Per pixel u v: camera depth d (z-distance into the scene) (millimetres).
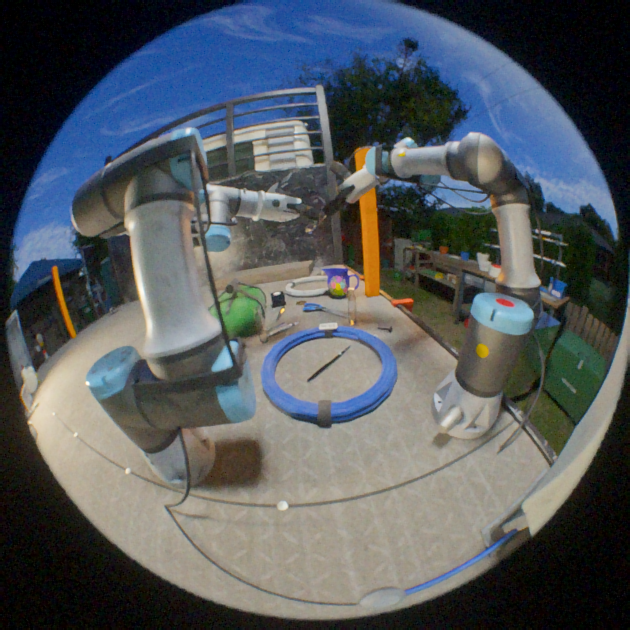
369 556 80
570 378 520
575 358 503
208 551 67
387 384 318
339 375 392
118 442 183
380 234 6359
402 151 257
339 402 296
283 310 727
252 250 1436
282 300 804
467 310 1985
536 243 2740
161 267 124
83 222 84
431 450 201
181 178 120
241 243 1404
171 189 115
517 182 141
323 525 129
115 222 121
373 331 543
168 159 101
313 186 1301
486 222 3692
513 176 132
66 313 610
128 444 190
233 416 150
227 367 146
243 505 151
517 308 152
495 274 1478
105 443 162
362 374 386
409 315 585
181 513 112
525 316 134
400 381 348
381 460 208
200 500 144
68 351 487
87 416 197
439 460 182
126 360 137
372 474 190
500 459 137
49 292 1777
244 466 210
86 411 209
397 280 4264
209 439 233
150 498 112
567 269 1865
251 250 1435
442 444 204
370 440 242
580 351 462
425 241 3460
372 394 302
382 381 327
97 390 96
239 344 196
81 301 2579
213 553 67
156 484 141
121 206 106
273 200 400
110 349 537
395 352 438
